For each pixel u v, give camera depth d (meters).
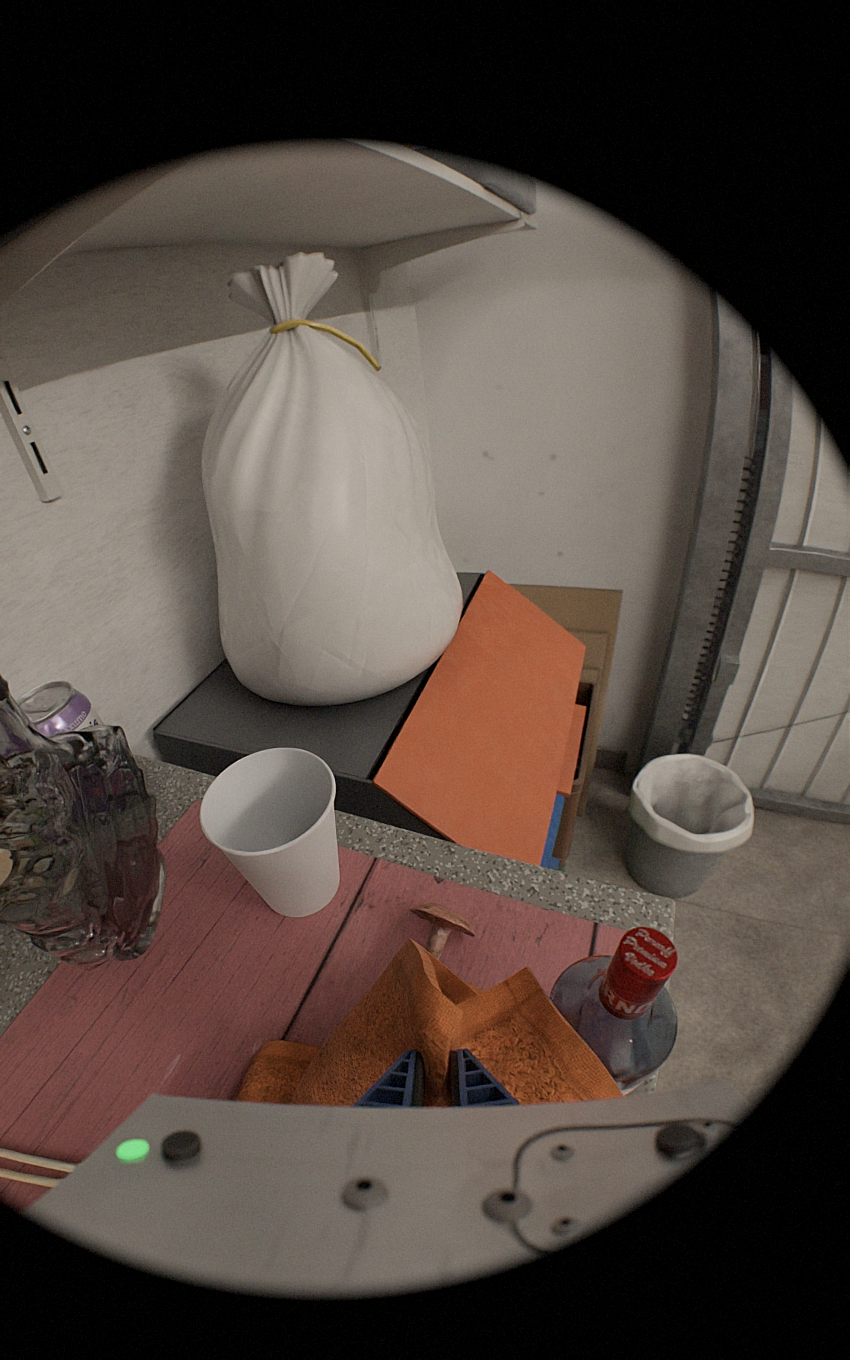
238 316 0.552
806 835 1.152
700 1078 0.836
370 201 0.426
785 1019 0.856
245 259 0.539
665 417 0.878
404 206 0.468
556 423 0.982
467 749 0.466
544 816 0.463
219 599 0.506
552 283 0.820
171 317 0.472
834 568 0.827
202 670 0.608
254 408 0.382
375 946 0.293
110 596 0.479
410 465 0.422
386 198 0.421
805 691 1.033
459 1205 0.053
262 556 0.407
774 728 1.131
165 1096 0.084
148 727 0.549
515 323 0.896
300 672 0.444
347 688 0.455
